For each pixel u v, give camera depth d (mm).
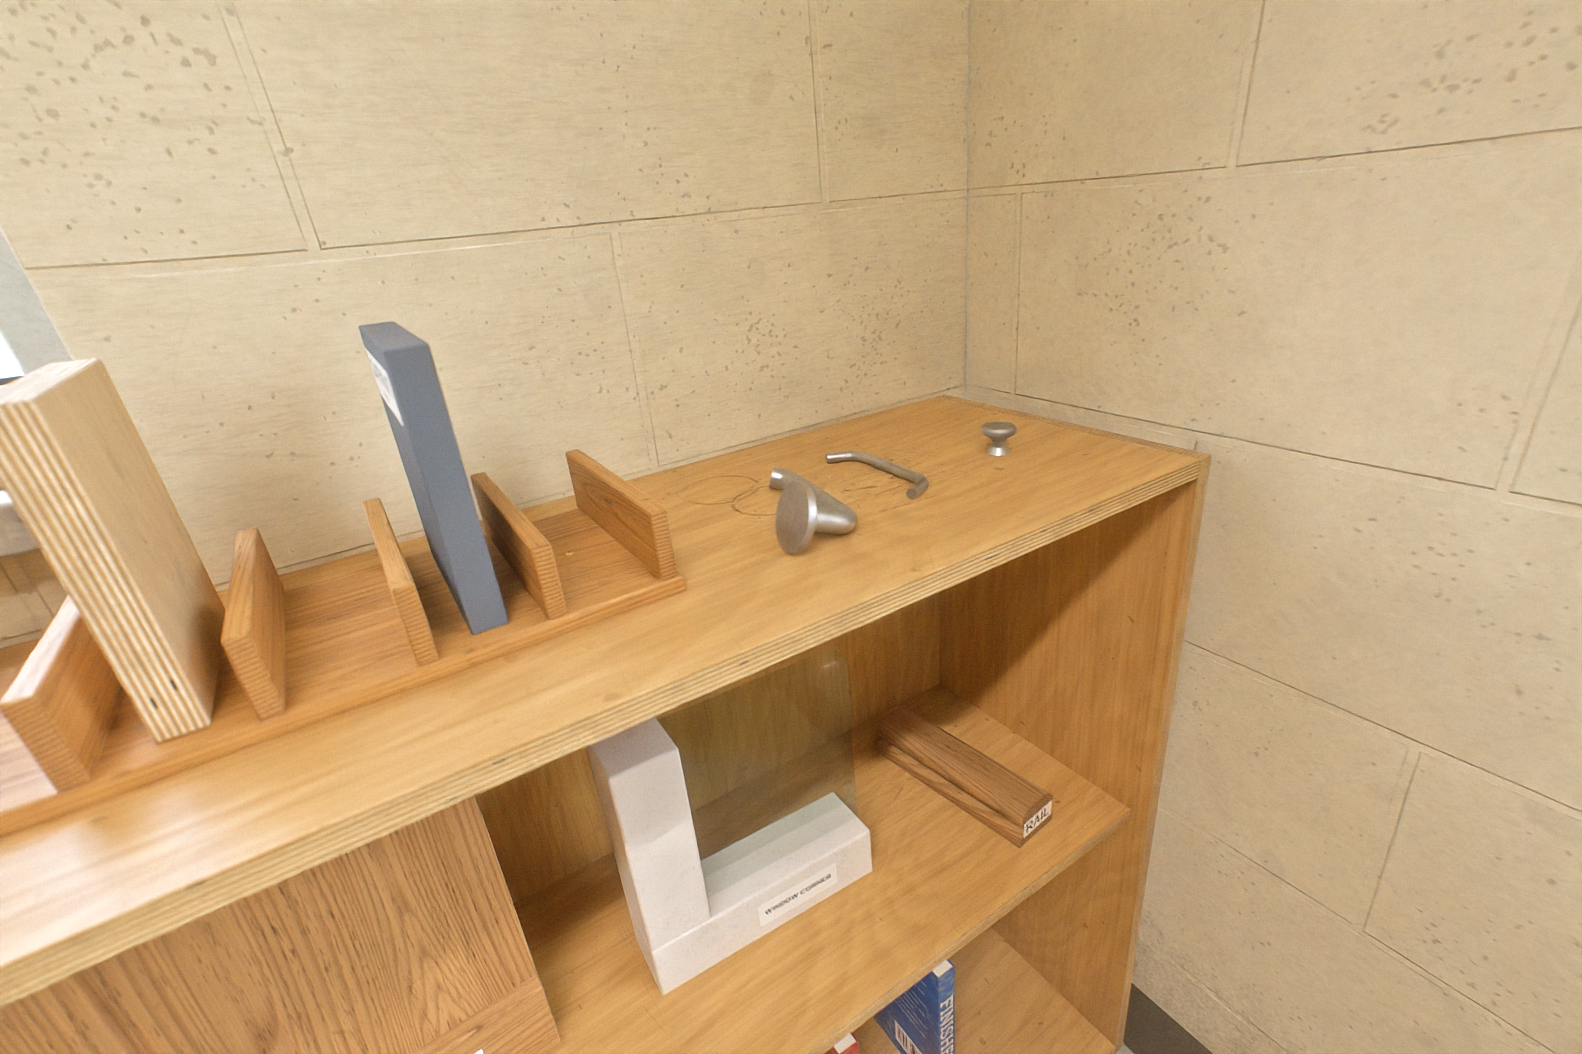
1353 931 723
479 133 567
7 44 436
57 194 461
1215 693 770
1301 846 741
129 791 361
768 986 682
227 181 499
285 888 486
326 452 576
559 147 600
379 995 549
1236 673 743
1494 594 552
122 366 499
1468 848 619
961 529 554
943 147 807
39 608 515
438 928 561
